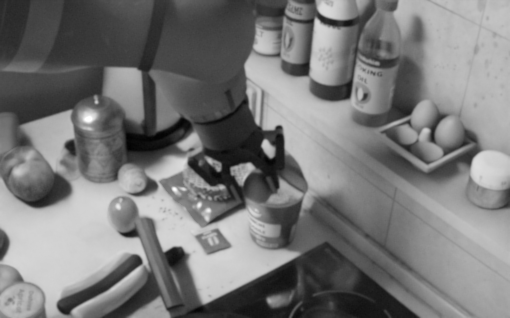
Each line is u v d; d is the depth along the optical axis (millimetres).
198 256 960
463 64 966
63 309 761
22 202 976
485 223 862
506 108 930
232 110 770
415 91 1047
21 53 536
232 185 883
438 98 1016
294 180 979
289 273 957
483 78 947
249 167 1175
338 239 1048
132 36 598
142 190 1067
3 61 531
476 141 983
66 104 1283
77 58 582
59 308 761
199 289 902
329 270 976
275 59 1170
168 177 1086
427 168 901
